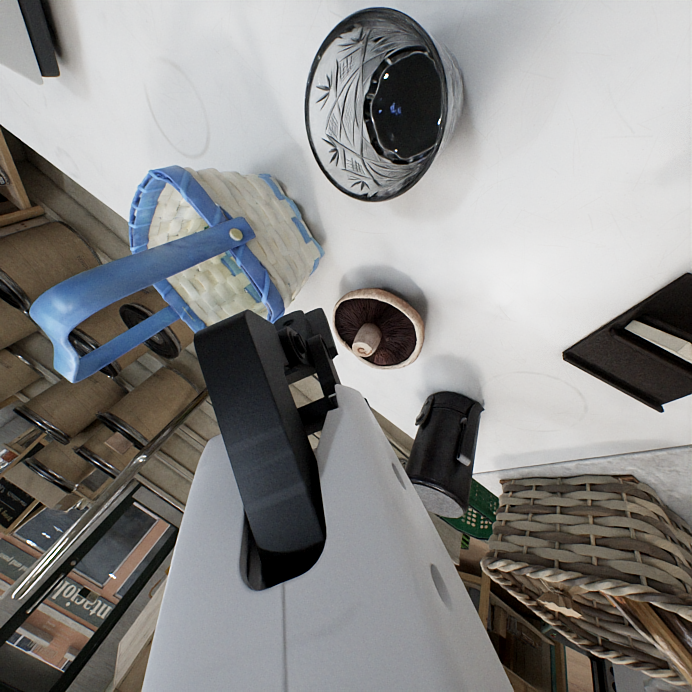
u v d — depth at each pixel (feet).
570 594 1.097
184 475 7.249
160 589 8.648
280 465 0.165
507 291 0.861
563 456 1.205
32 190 5.175
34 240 4.666
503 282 0.849
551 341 0.901
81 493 11.443
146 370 6.628
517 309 0.883
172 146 1.062
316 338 0.325
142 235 0.931
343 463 0.176
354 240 0.979
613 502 1.064
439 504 1.016
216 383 0.178
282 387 0.197
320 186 0.908
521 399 1.106
